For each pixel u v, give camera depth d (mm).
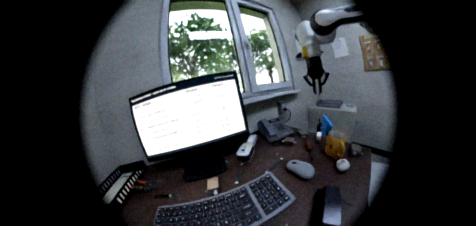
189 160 429
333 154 230
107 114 239
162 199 189
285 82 797
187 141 331
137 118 249
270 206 156
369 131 487
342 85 785
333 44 684
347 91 736
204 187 265
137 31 249
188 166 379
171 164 411
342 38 531
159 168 369
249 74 631
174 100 305
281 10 699
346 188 108
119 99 282
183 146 326
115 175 195
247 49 596
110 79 226
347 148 227
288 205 148
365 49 324
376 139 382
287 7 746
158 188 230
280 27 709
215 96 358
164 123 296
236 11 505
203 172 334
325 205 87
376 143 376
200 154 436
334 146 226
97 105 186
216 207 176
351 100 706
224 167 354
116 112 277
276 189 200
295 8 833
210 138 363
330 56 804
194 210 158
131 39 245
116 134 281
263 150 439
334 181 150
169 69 446
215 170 341
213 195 230
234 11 500
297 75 872
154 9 250
